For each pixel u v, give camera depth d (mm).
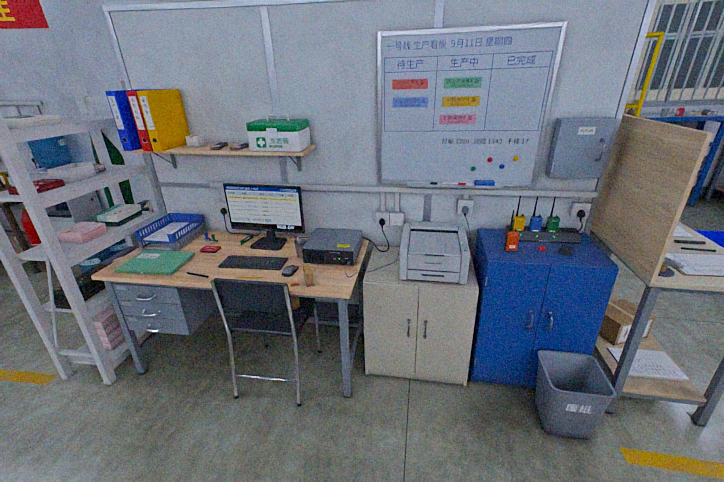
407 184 2107
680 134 1493
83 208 3611
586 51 1765
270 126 1941
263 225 2266
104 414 2084
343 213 2342
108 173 2272
